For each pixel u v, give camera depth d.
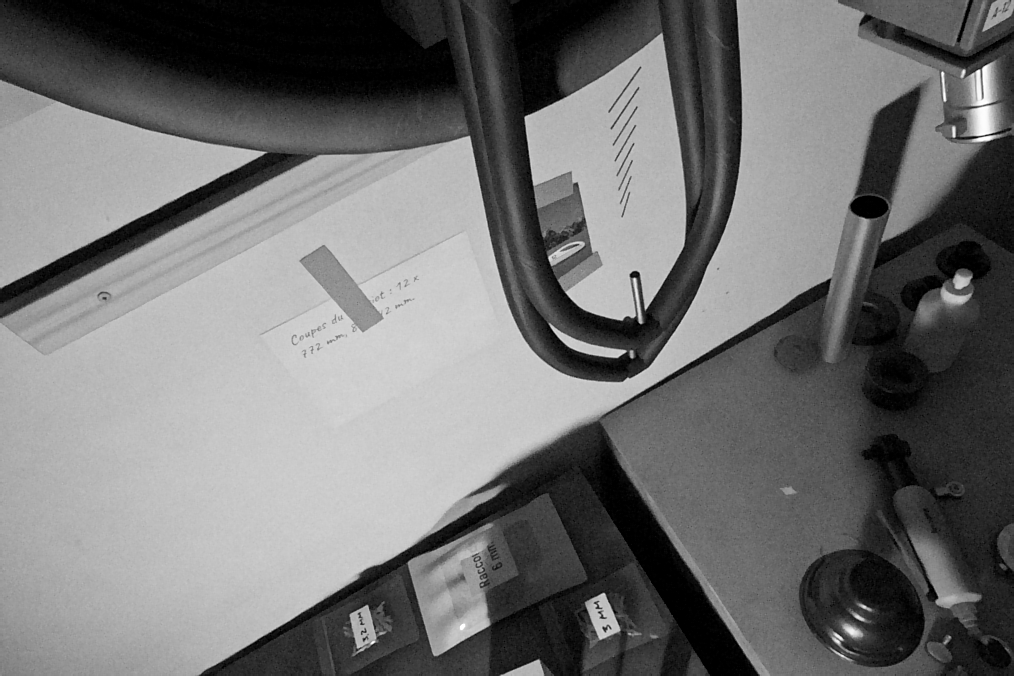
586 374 0.398
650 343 0.417
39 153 0.378
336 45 0.292
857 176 0.796
